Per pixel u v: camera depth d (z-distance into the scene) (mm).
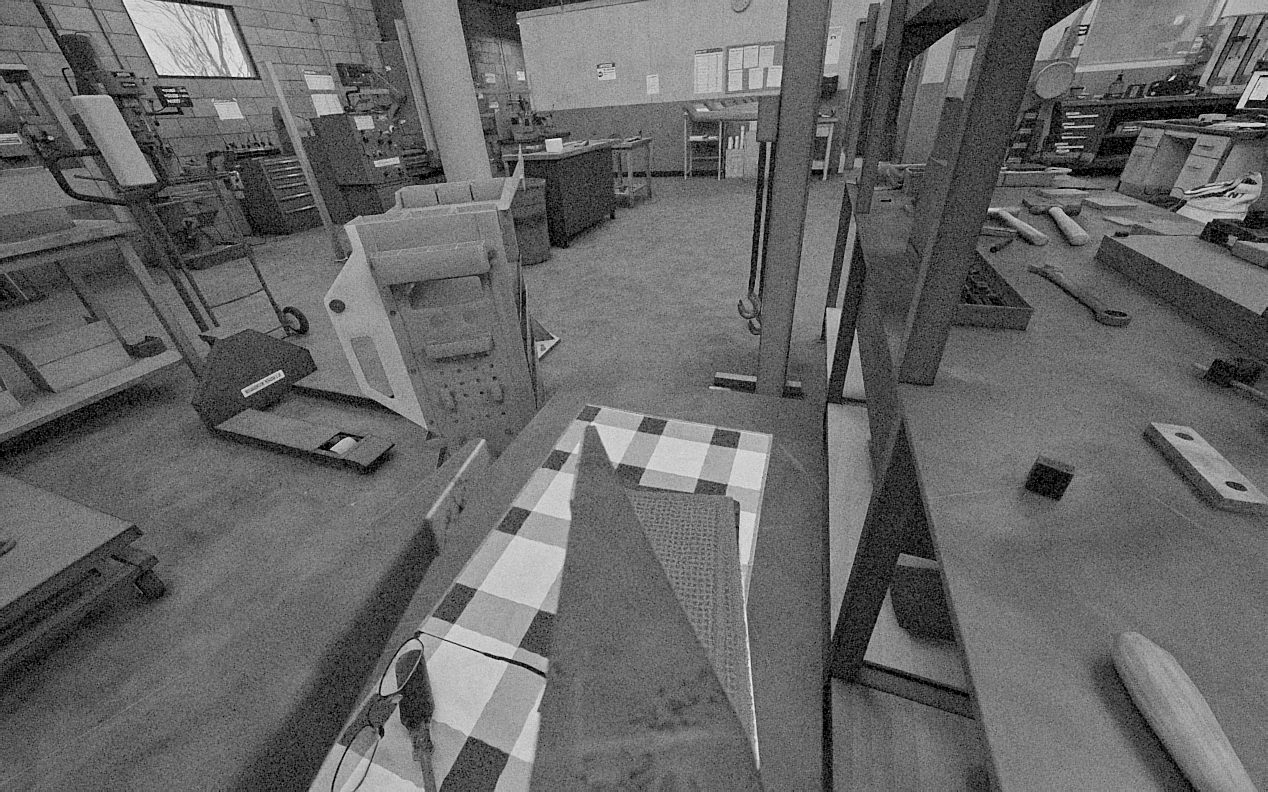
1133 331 664
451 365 1280
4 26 4275
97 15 4791
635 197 6941
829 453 1483
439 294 1534
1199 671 288
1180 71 5804
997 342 662
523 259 4185
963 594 341
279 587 1424
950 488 430
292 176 6076
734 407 802
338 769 365
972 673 296
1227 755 234
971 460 460
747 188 7006
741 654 435
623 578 84
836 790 770
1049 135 4524
